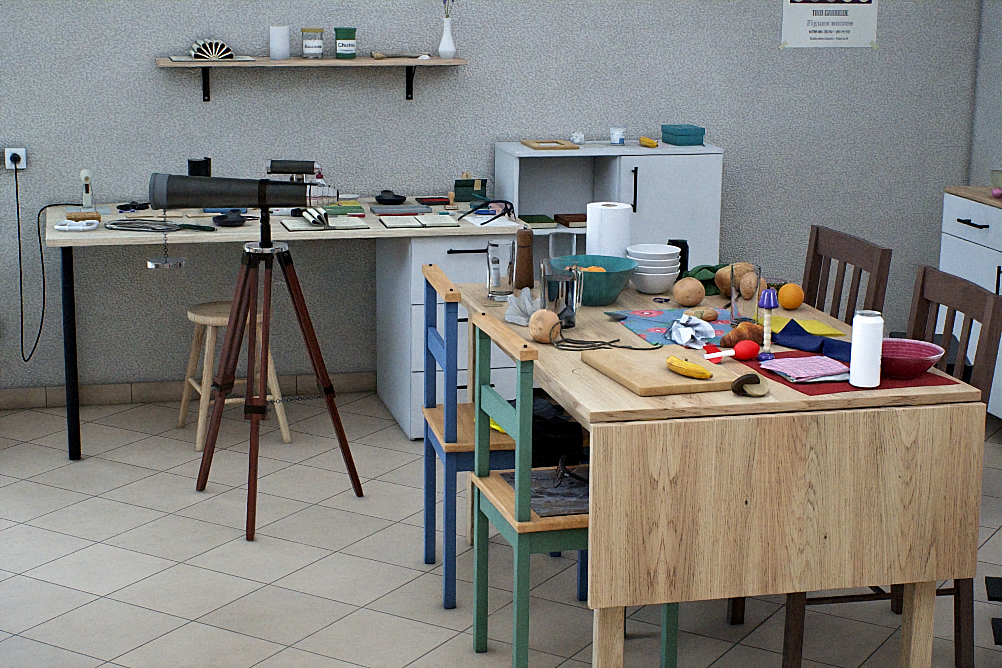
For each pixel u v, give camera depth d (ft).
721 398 12.398
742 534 12.371
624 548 12.170
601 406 12.145
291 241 21.557
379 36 21.268
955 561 12.831
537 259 22.281
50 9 20.279
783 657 13.614
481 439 13.746
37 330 21.047
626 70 22.115
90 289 21.093
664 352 13.435
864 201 23.307
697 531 12.281
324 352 21.967
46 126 20.554
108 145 20.774
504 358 20.032
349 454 17.834
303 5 20.967
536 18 21.689
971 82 23.305
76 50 20.449
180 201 16.836
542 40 21.768
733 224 22.925
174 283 21.322
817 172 23.052
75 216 19.401
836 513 12.521
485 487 13.561
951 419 12.606
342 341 21.992
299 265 21.647
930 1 22.909
